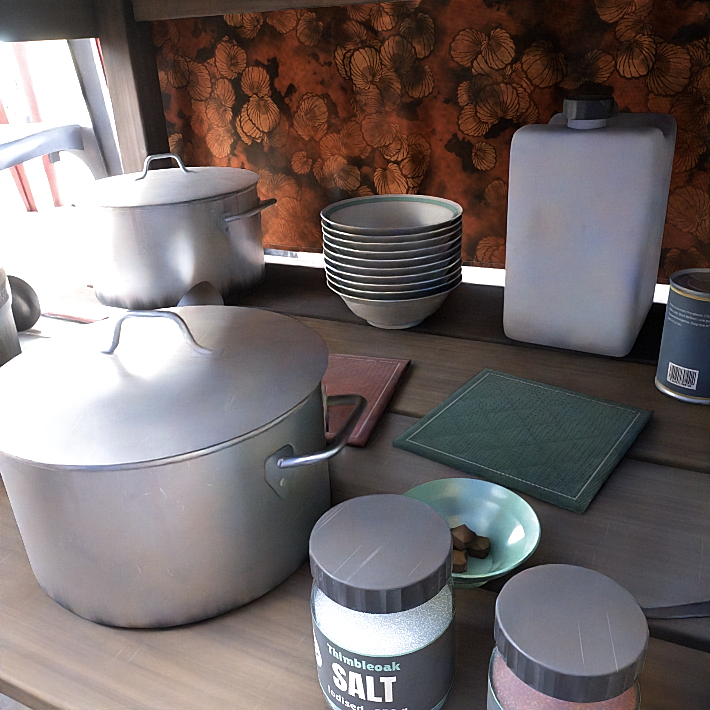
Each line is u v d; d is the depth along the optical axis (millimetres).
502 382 690
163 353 457
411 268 760
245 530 414
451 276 840
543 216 706
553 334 752
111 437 380
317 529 348
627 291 694
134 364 443
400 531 344
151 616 415
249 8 984
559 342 753
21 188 2594
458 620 422
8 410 415
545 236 713
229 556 414
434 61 958
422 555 327
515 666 280
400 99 999
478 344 787
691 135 857
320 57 1028
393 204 882
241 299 963
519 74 917
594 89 884
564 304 732
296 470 435
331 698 356
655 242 766
